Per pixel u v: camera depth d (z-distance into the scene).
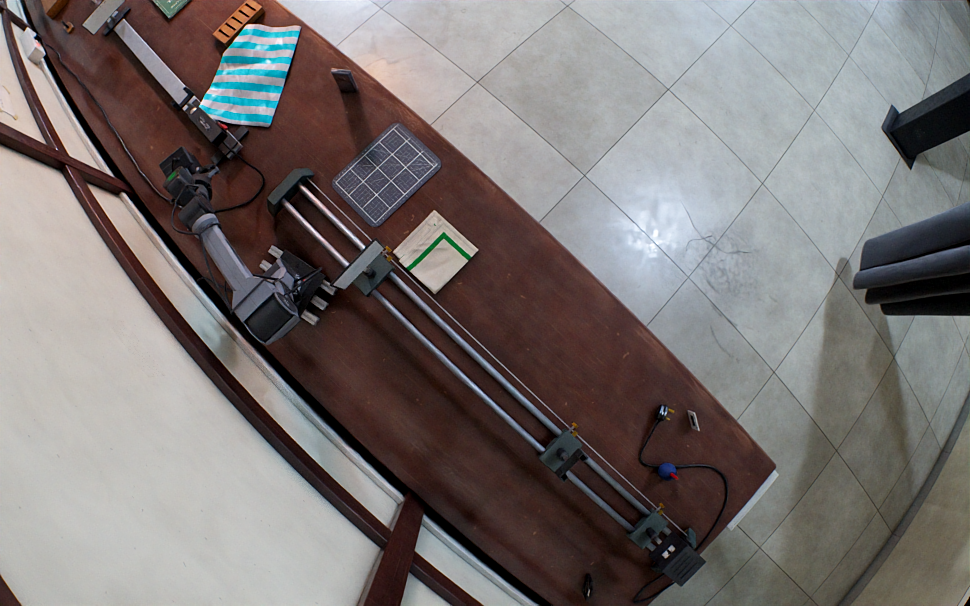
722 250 2.278
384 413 1.380
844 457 2.223
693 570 1.081
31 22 1.563
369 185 1.411
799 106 2.327
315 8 2.337
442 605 0.968
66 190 1.011
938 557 1.611
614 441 1.379
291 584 0.665
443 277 1.394
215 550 0.594
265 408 1.149
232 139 1.384
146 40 1.443
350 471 1.249
